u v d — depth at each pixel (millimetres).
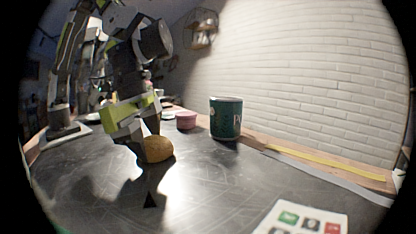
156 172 198
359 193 98
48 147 153
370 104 506
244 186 177
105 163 191
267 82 1192
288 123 1067
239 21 1316
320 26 708
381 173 106
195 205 140
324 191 135
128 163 209
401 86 253
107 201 112
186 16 2187
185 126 412
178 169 214
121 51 179
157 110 279
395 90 308
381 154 409
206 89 1901
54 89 193
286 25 934
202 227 108
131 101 196
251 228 105
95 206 95
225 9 1439
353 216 70
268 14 1040
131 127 167
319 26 713
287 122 1074
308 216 76
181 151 278
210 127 355
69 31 173
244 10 1234
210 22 1542
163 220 111
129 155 236
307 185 159
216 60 1681
